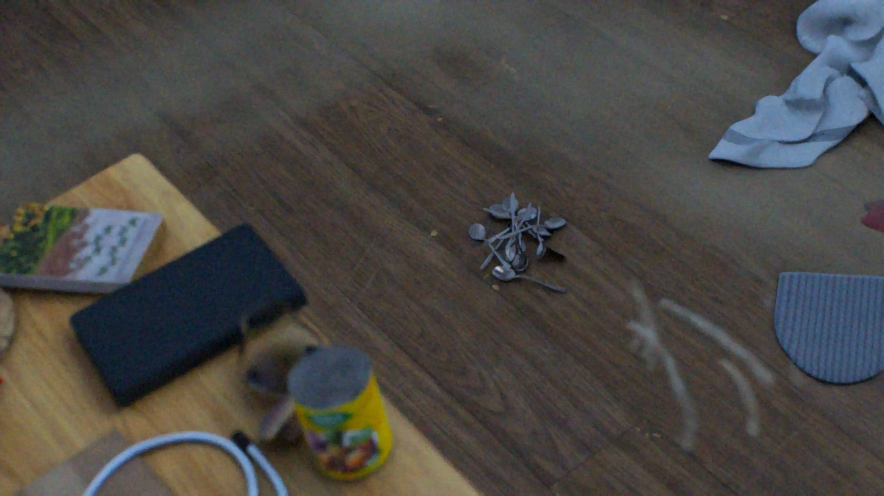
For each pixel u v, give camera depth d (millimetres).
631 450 2325
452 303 2609
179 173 2986
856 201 2617
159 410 1530
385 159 2909
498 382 2466
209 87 3170
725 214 2649
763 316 2469
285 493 1420
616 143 2828
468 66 3070
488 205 2768
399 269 2690
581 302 2560
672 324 2490
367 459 1413
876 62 2744
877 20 2846
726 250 2587
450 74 3061
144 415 1529
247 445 1463
